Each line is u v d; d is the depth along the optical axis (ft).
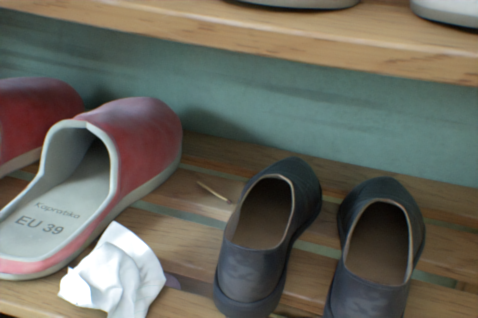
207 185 1.549
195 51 1.696
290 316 2.020
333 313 1.059
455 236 1.408
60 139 1.376
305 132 1.717
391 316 0.990
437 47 0.596
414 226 1.220
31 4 0.730
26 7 0.736
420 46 0.599
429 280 1.863
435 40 0.615
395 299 0.979
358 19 0.677
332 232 1.391
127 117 1.463
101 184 1.441
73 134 1.423
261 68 1.652
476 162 1.593
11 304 1.128
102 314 1.110
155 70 1.780
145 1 0.695
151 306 1.135
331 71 1.586
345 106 1.628
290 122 1.716
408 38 0.618
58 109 1.632
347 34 0.624
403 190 1.435
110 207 1.327
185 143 1.758
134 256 1.199
